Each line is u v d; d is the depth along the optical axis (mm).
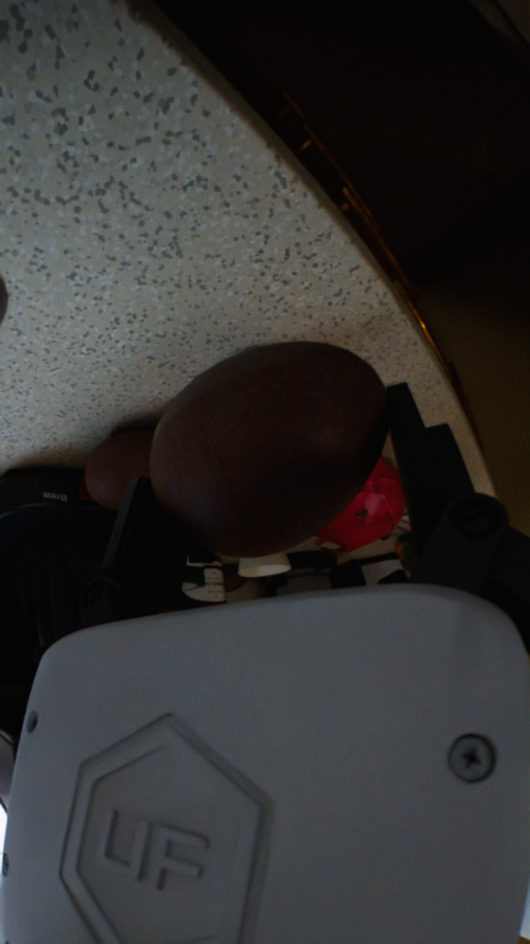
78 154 61
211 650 56
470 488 55
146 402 215
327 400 62
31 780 74
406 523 501
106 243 97
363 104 284
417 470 56
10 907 65
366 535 289
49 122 51
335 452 68
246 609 55
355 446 68
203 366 182
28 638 432
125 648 68
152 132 57
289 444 69
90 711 68
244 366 69
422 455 56
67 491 285
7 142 54
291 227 90
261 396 67
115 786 59
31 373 170
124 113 51
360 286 116
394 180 411
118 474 235
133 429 247
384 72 231
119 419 232
